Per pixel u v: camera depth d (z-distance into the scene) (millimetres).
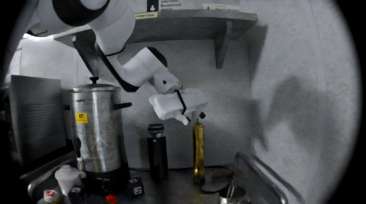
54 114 699
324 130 303
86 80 826
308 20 326
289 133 483
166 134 837
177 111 498
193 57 831
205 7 602
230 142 842
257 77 747
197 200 483
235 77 835
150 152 661
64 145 756
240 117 840
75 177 448
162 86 558
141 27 619
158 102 491
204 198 492
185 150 839
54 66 820
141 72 525
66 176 426
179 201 482
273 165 573
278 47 530
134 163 838
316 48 320
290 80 477
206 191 528
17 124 407
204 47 830
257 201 419
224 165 757
